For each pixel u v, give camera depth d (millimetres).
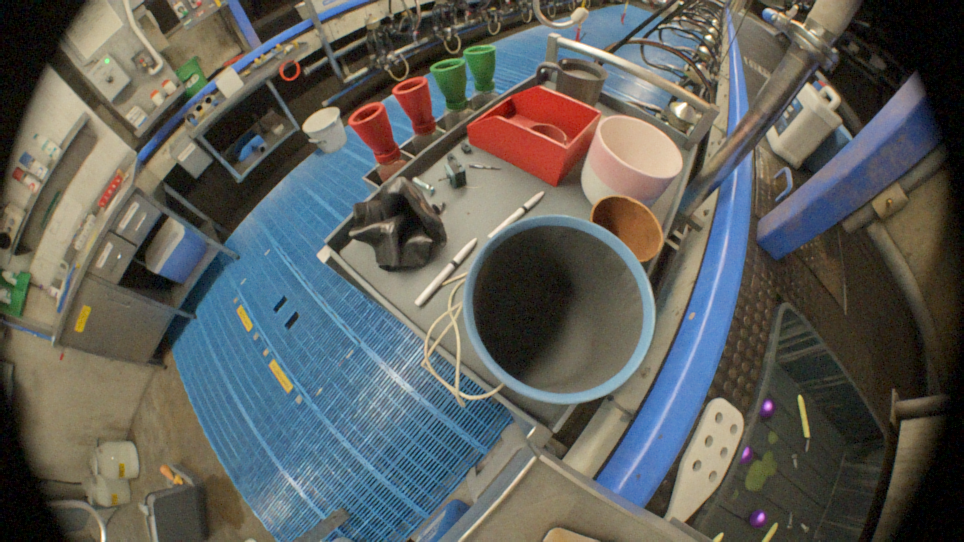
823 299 310
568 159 396
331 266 401
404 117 1820
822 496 229
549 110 460
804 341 306
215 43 895
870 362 232
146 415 989
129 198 604
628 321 224
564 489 134
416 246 364
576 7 3425
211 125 1054
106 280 604
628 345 207
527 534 124
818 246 358
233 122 1305
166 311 1036
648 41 704
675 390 254
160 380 1101
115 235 594
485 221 417
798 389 361
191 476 838
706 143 1721
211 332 1234
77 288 432
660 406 256
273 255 1417
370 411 1100
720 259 313
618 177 322
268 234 1475
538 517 128
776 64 1013
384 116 362
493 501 131
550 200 429
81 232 488
